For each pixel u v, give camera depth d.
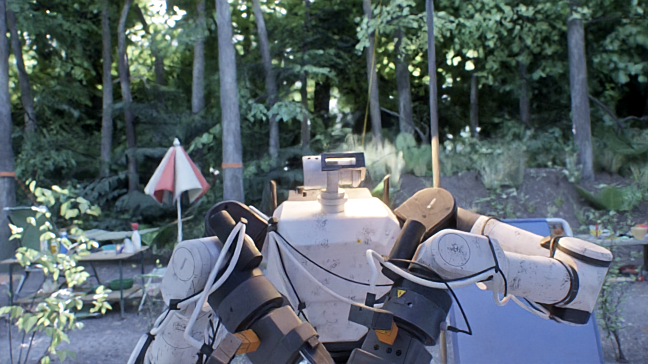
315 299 0.812
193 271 0.592
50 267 2.013
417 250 0.658
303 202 0.942
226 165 6.723
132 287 4.521
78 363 3.130
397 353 0.555
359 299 0.819
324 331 0.837
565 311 0.673
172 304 0.595
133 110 8.447
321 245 0.792
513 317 1.576
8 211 6.691
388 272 0.627
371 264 0.573
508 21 8.286
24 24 9.011
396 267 0.604
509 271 0.635
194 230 8.694
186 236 8.799
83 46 10.018
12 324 4.082
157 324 0.740
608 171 7.281
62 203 8.076
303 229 0.808
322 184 0.832
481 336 1.552
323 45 9.095
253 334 0.561
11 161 6.815
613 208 6.580
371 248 0.796
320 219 0.820
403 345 0.559
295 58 9.670
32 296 4.302
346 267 0.802
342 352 0.895
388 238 0.807
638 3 8.836
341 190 0.862
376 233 0.803
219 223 0.624
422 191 0.894
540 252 0.740
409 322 0.567
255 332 0.565
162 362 0.669
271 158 8.259
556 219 1.694
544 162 8.133
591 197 6.663
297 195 1.011
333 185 0.842
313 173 0.821
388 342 0.568
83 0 8.768
